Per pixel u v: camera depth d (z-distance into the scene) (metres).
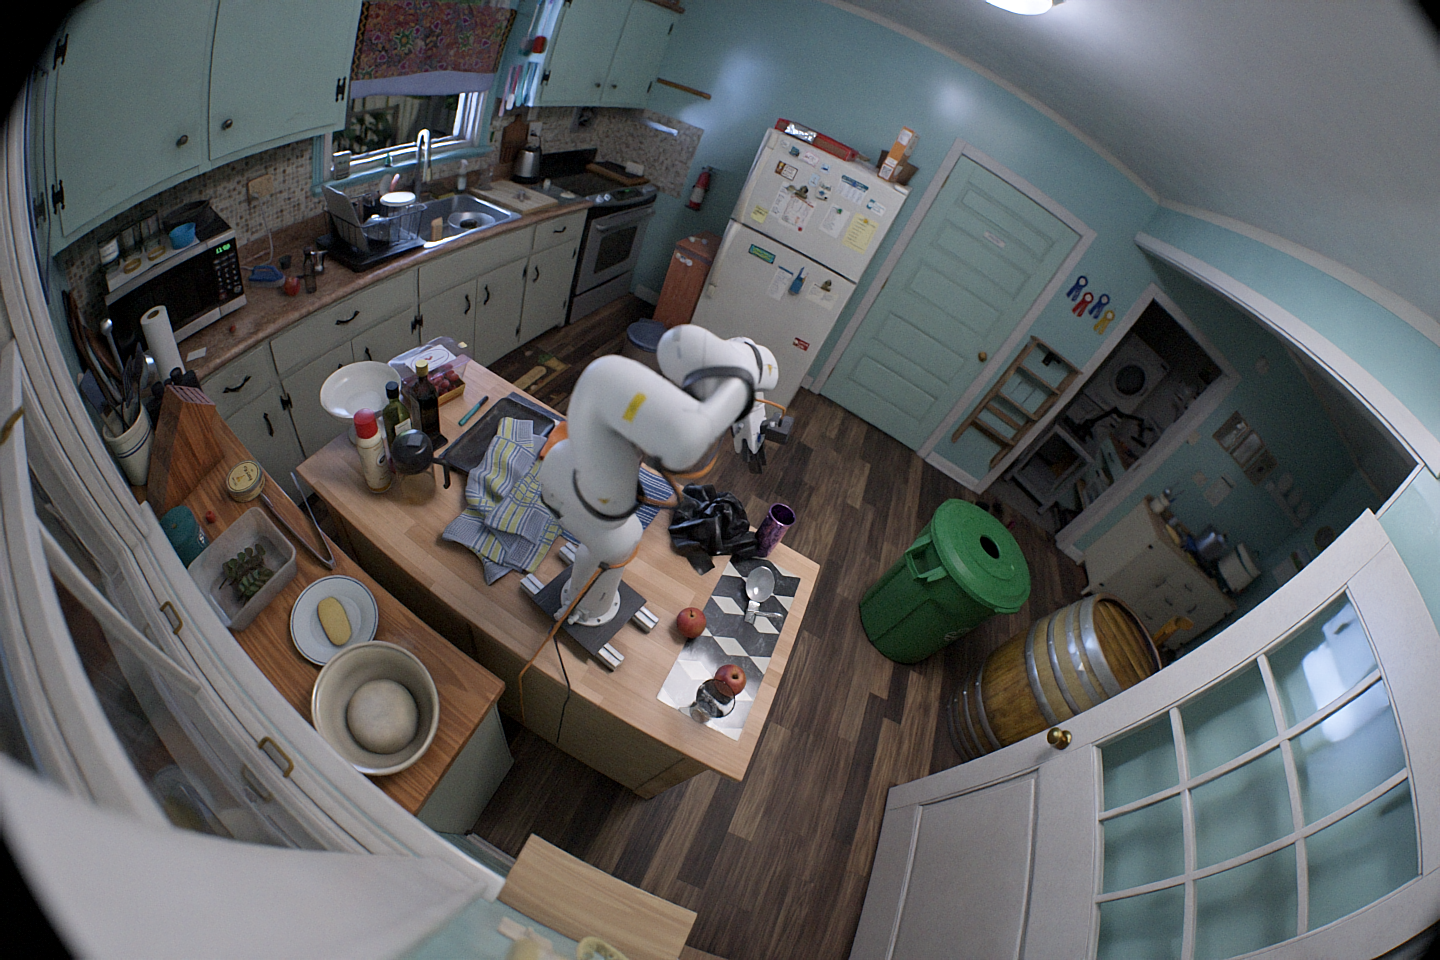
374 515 0.922
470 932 0.283
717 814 1.562
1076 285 2.558
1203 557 2.877
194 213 0.802
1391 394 0.486
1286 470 2.425
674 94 2.682
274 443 1.307
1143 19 0.577
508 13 1.480
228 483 0.712
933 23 1.667
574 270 2.861
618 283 3.425
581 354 2.995
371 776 0.586
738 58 2.419
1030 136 2.148
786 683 2.046
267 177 1.058
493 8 1.395
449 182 2.058
